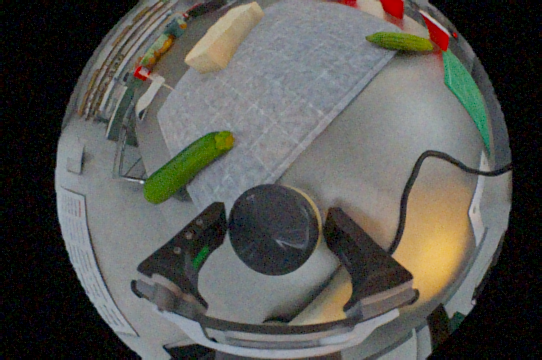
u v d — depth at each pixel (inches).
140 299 18.86
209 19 14.39
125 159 53.64
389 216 5.88
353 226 4.36
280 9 9.21
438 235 4.78
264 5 10.44
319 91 7.23
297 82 7.65
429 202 5.23
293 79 7.74
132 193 46.71
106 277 10.91
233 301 7.74
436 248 4.70
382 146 6.25
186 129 10.01
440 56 4.28
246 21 8.56
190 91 10.64
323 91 7.17
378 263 3.17
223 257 8.17
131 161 57.43
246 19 8.41
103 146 39.38
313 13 8.00
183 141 9.96
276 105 7.87
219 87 9.45
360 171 6.49
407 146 5.84
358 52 6.71
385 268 3.01
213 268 8.35
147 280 2.06
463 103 3.95
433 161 5.30
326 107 7.05
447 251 4.31
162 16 23.27
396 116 6.09
